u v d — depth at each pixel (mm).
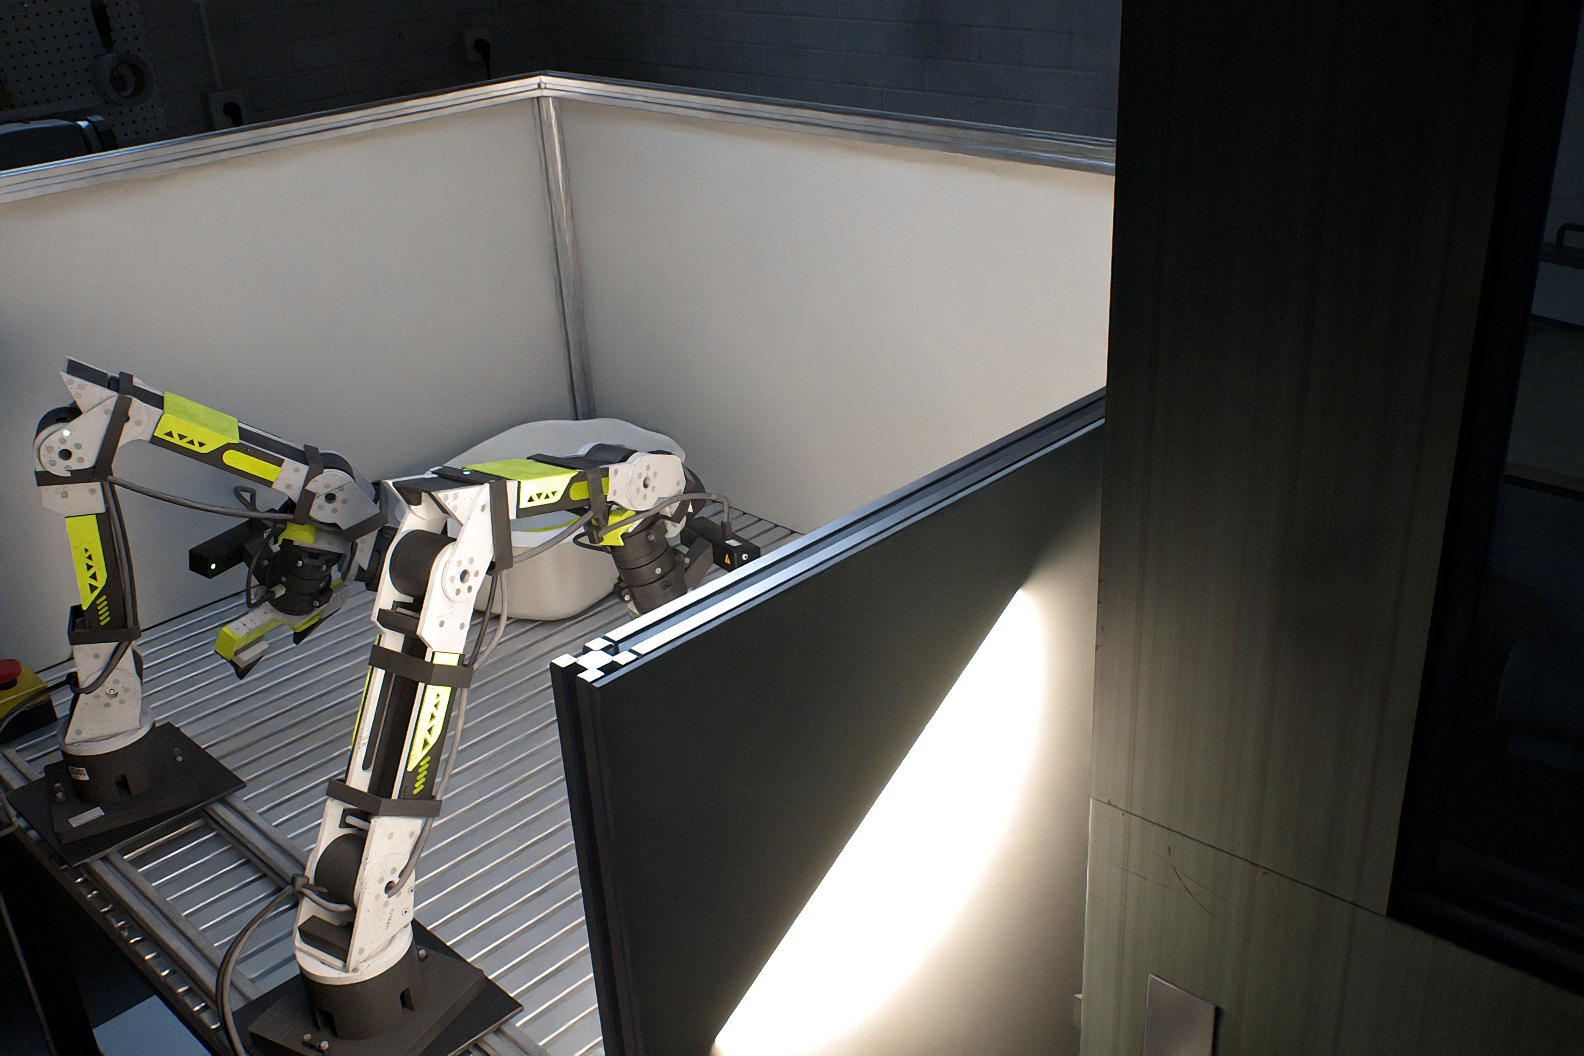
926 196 1787
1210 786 748
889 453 1985
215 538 1598
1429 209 577
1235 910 767
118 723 1546
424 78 3998
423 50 3974
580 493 1343
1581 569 2819
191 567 1579
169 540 2003
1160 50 625
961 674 842
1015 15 3226
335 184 2034
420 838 1243
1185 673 733
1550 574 2863
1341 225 602
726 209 2045
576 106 2198
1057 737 941
